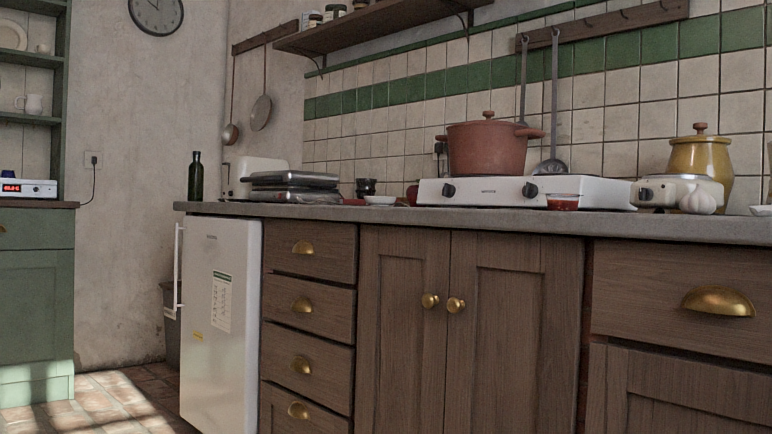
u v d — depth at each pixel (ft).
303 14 8.325
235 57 10.668
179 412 7.835
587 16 5.274
